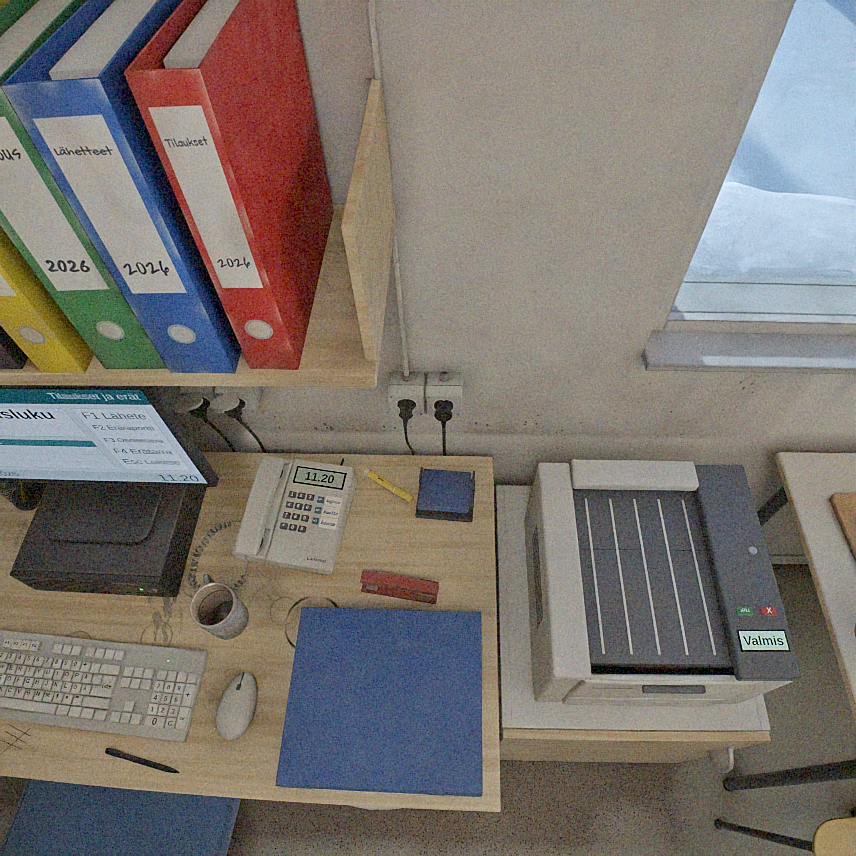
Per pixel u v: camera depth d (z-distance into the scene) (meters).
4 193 0.460
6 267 0.525
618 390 1.137
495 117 0.700
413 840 1.467
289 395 1.193
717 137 0.705
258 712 0.988
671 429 1.241
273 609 1.089
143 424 0.877
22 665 1.024
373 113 0.604
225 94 0.421
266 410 1.241
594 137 0.715
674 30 0.607
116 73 0.398
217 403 1.065
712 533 1.004
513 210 0.810
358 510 1.199
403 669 0.954
